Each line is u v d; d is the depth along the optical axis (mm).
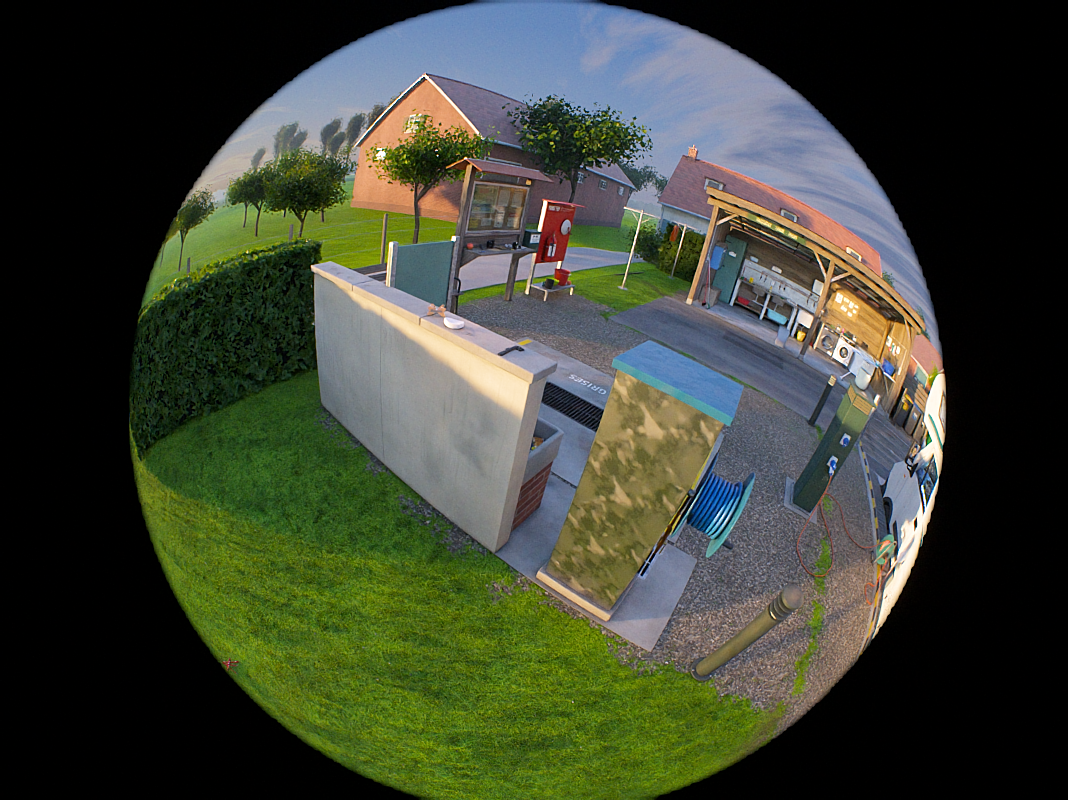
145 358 1462
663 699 1440
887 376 6152
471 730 1202
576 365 4389
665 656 1682
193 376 2174
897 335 6189
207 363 2258
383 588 1765
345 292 2123
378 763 850
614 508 1586
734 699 1385
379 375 2171
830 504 3036
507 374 1584
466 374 1724
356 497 2235
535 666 1573
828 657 1473
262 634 1238
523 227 5267
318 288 2338
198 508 1660
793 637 1732
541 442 2242
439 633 1631
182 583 1102
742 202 6564
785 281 9187
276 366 2964
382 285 2063
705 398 1222
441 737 1130
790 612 1142
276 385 2976
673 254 11353
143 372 1481
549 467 2298
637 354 1424
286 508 1986
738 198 6578
